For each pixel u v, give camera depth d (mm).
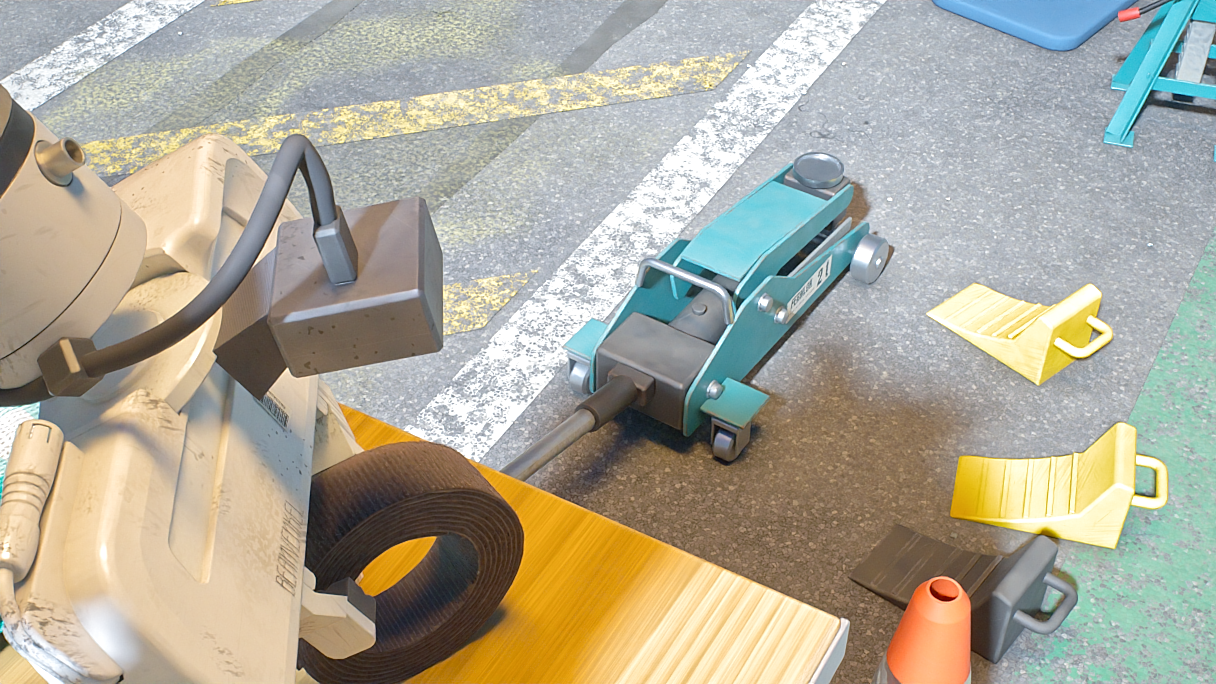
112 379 413
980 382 1755
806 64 2281
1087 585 1528
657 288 1719
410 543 574
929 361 1783
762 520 1596
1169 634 1482
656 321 1667
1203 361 1780
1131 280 1895
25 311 372
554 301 1865
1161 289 1882
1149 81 2089
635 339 1644
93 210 384
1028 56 2300
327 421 498
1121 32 2353
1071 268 1914
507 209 2009
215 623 379
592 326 1729
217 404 427
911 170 2075
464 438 1686
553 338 1813
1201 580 1533
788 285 1723
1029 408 1723
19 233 365
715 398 1635
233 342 406
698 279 1610
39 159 372
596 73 2263
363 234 409
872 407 1724
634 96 2215
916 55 2302
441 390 1745
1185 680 1442
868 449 1674
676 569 565
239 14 2399
